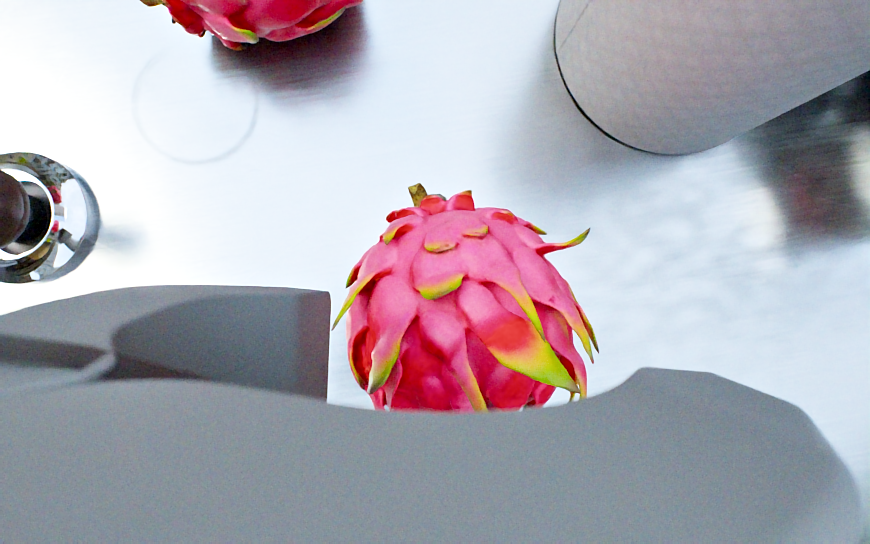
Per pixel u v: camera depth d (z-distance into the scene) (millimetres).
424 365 184
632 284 274
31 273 253
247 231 267
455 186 273
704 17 177
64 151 266
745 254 278
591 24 234
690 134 247
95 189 265
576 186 276
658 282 275
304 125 272
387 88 275
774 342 276
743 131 251
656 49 205
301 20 239
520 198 275
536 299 185
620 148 278
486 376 183
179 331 80
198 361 86
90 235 264
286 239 268
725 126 235
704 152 280
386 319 186
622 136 272
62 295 262
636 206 277
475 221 193
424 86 276
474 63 278
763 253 278
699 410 61
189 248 266
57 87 268
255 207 268
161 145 268
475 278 181
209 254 266
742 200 280
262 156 270
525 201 275
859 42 161
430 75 276
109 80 269
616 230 276
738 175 280
